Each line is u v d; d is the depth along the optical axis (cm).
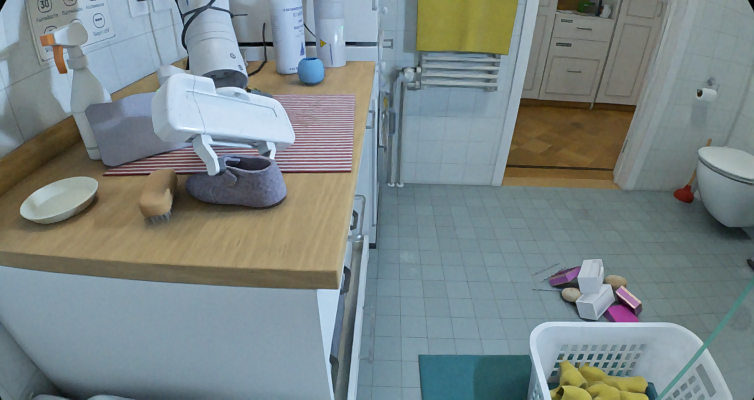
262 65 112.7
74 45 50.3
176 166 56.4
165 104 38.7
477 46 170.0
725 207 168.1
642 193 222.6
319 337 44.0
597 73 336.6
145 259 38.5
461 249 176.7
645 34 312.5
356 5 117.1
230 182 44.6
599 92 347.2
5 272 41.0
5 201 47.9
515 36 178.6
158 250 39.8
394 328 137.9
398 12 175.0
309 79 92.9
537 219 198.1
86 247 39.8
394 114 189.1
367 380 120.1
